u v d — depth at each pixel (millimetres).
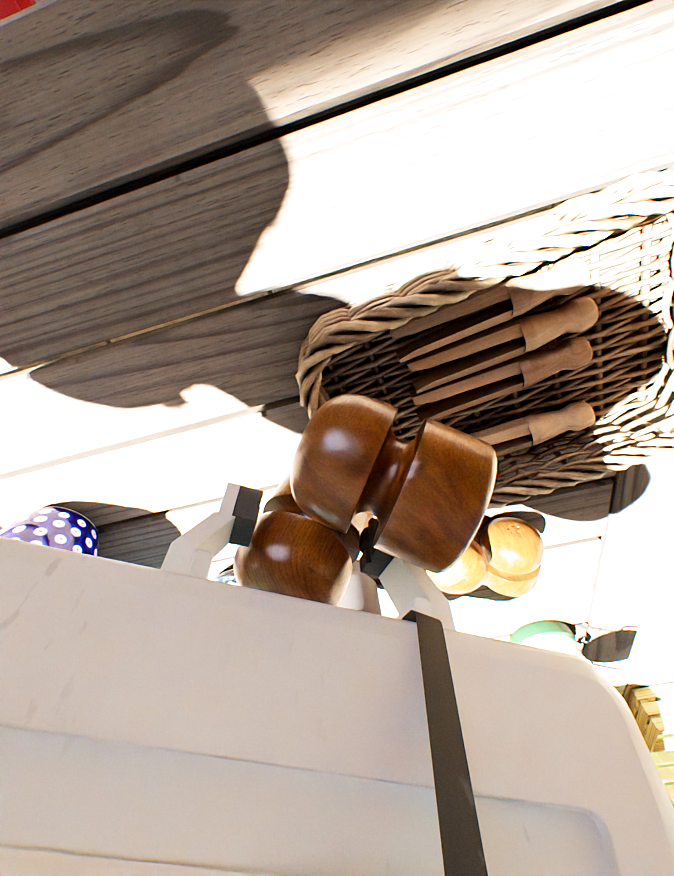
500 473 285
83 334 250
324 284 239
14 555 96
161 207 212
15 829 66
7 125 192
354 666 100
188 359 262
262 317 247
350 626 108
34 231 218
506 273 184
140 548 364
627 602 425
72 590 94
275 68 183
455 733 90
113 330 249
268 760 81
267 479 320
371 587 349
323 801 80
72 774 73
